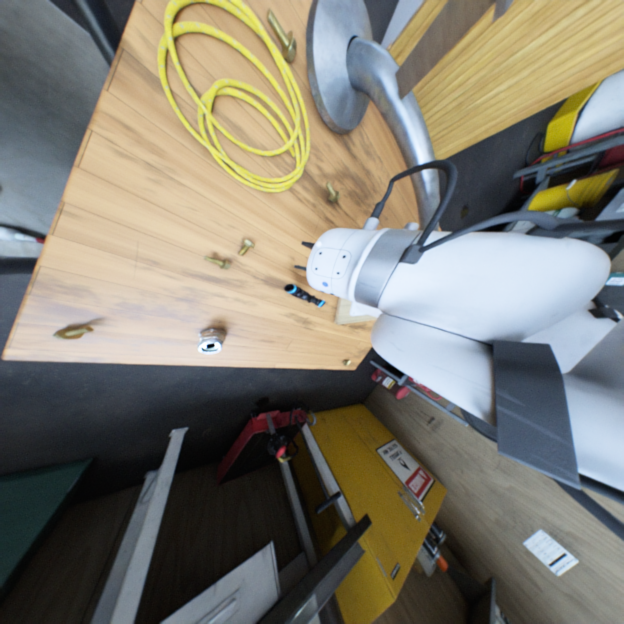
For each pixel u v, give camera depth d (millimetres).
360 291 106
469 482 1311
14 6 219
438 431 1570
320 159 204
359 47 141
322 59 144
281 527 1030
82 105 271
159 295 186
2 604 582
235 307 235
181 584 736
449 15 94
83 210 136
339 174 223
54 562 681
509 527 1110
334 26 135
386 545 862
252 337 272
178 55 125
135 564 519
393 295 94
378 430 1783
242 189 180
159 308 191
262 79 151
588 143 1467
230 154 163
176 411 891
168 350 217
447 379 66
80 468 724
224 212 181
